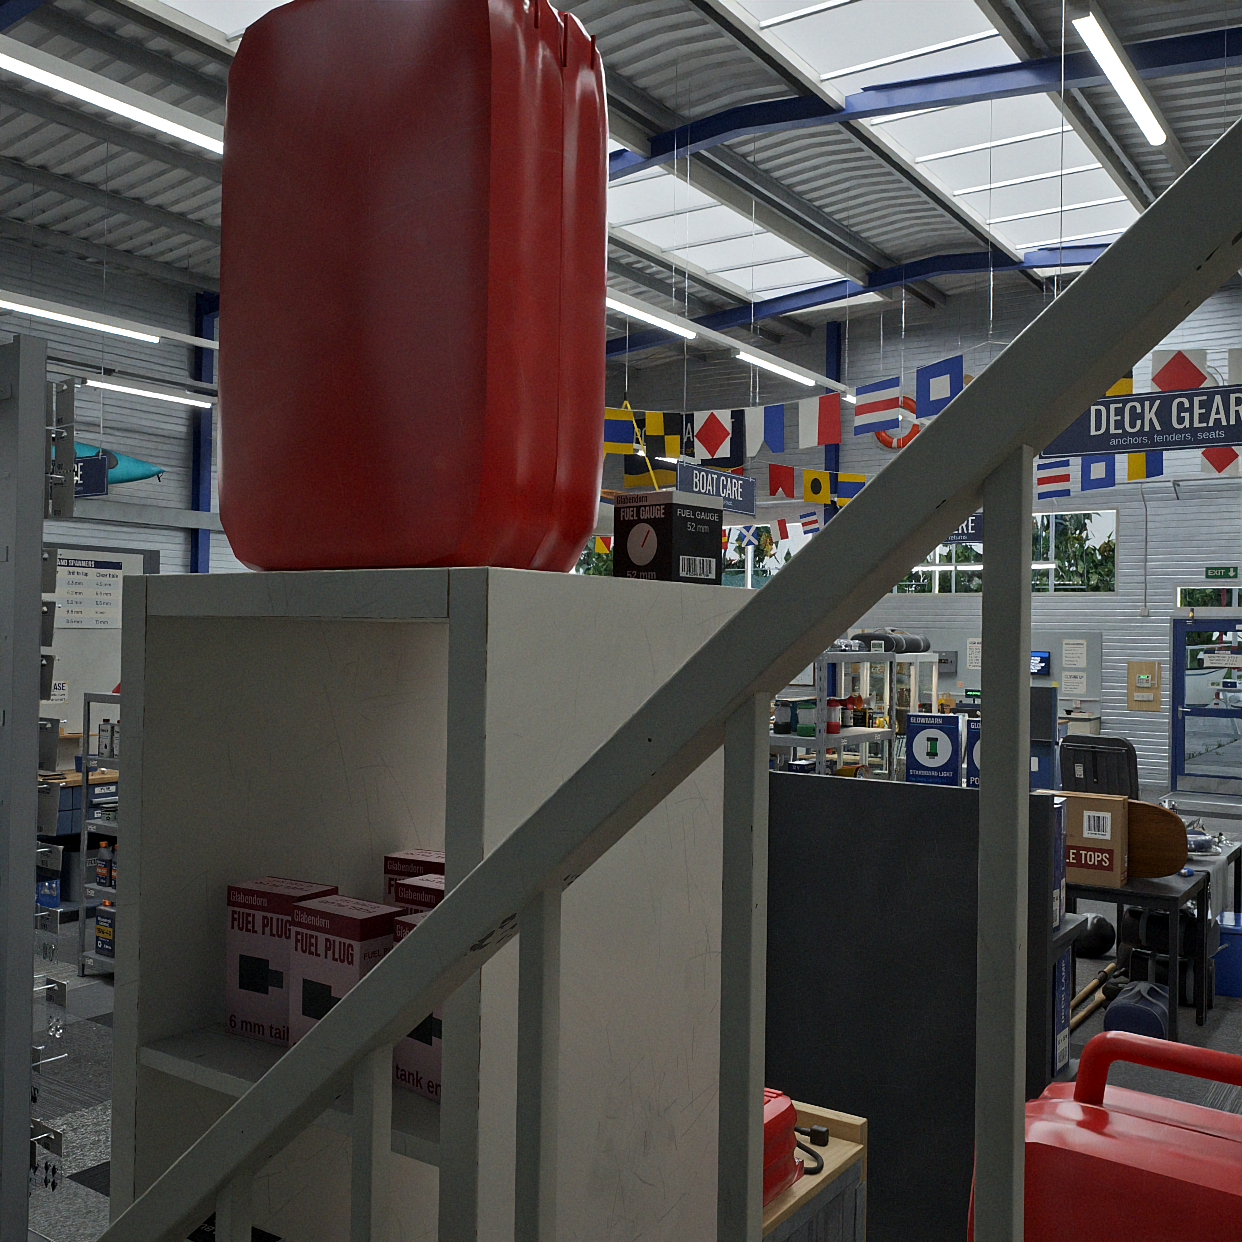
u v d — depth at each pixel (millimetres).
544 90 1027
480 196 974
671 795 1032
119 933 1067
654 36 9966
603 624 950
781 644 595
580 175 1073
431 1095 938
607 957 957
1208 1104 4973
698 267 15286
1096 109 10668
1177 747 15386
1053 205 12969
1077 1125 1060
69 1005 6030
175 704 1079
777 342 18557
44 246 13568
